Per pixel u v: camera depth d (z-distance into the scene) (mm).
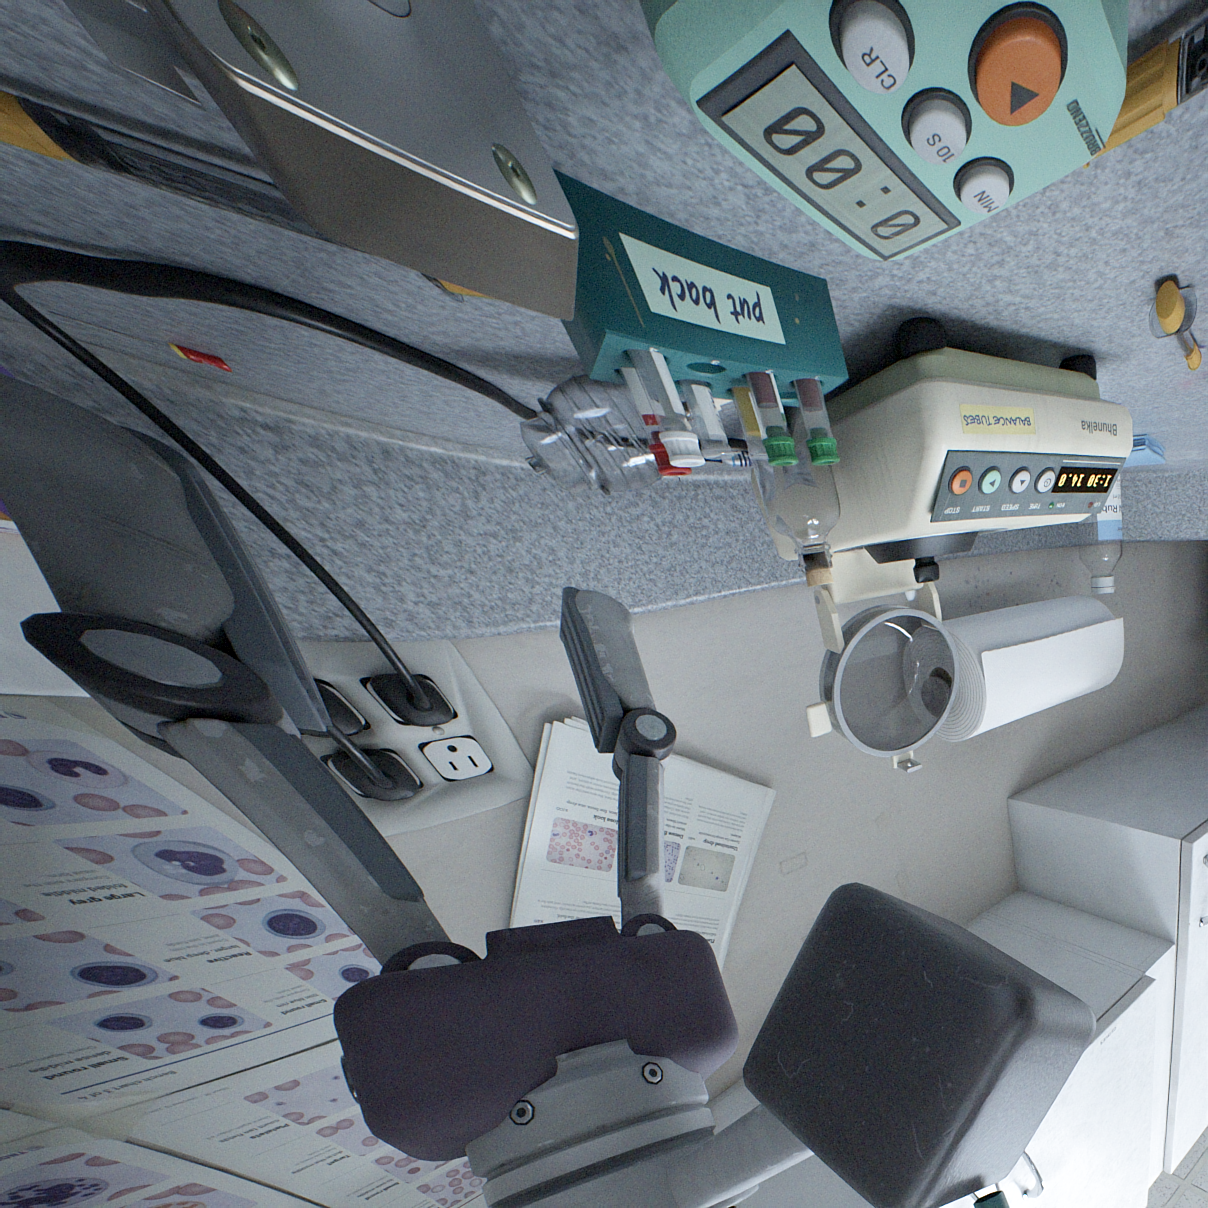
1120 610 1010
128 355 313
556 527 414
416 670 397
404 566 372
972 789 897
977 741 871
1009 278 220
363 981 77
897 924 53
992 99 123
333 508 353
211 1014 391
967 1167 54
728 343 199
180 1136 403
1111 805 903
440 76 122
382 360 277
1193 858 802
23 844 342
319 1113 438
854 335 251
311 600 355
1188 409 440
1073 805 914
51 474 85
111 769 347
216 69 115
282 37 115
